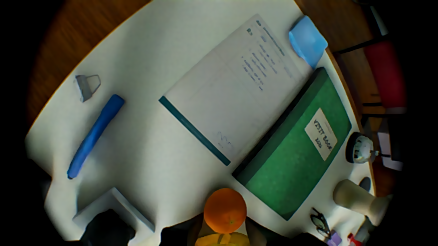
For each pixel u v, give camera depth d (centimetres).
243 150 22.2
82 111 15.8
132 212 17.2
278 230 26.4
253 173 21.2
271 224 25.6
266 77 22.0
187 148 19.9
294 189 24.0
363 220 40.9
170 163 19.4
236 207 17.5
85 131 16.1
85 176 16.4
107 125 16.2
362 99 147.0
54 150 14.9
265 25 21.3
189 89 19.1
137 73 17.3
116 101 15.4
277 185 22.8
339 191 28.5
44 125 14.2
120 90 16.9
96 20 71.9
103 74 16.1
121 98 16.8
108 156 17.1
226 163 21.5
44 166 14.5
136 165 18.2
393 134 62.0
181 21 18.1
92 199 16.8
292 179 23.6
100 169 16.9
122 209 16.7
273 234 13.2
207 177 21.0
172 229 12.9
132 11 77.6
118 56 16.4
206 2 18.7
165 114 18.7
